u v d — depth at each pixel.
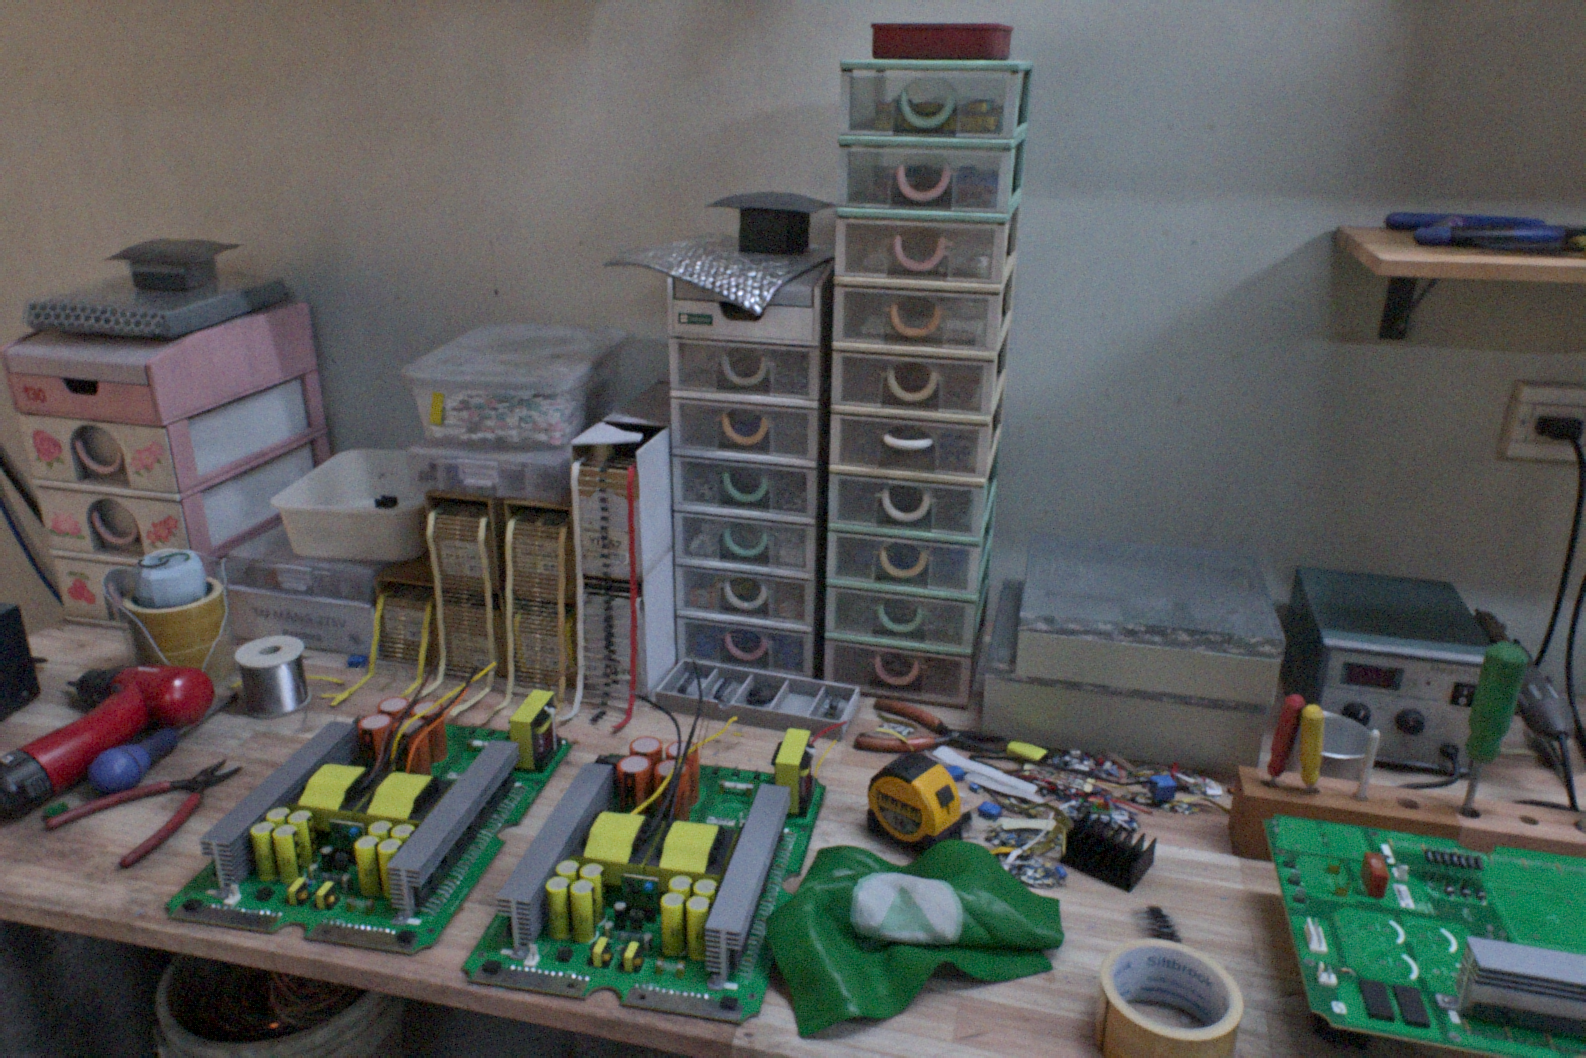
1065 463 1.342
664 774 1.015
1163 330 1.264
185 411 1.291
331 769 1.014
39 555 1.775
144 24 1.427
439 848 0.936
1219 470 1.302
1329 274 1.205
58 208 1.549
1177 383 1.280
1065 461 1.341
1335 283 1.207
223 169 1.470
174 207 1.507
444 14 1.333
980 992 0.861
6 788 1.021
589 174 1.357
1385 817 0.970
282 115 1.425
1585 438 1.175
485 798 1.014
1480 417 1.219
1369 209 1.176
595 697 1.248
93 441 1.314
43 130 1.513
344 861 0.966
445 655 1.274
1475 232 1.040
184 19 1.412
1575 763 1.161
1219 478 1.305
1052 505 1.363
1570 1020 0.731
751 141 1.299
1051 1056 0.808
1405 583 1.245
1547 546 1.249
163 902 0.945
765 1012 0.841
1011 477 1.363
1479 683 0.936
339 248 1.470
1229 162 1.191
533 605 1.290
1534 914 0.843
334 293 1.495
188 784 1.082
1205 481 1.310
